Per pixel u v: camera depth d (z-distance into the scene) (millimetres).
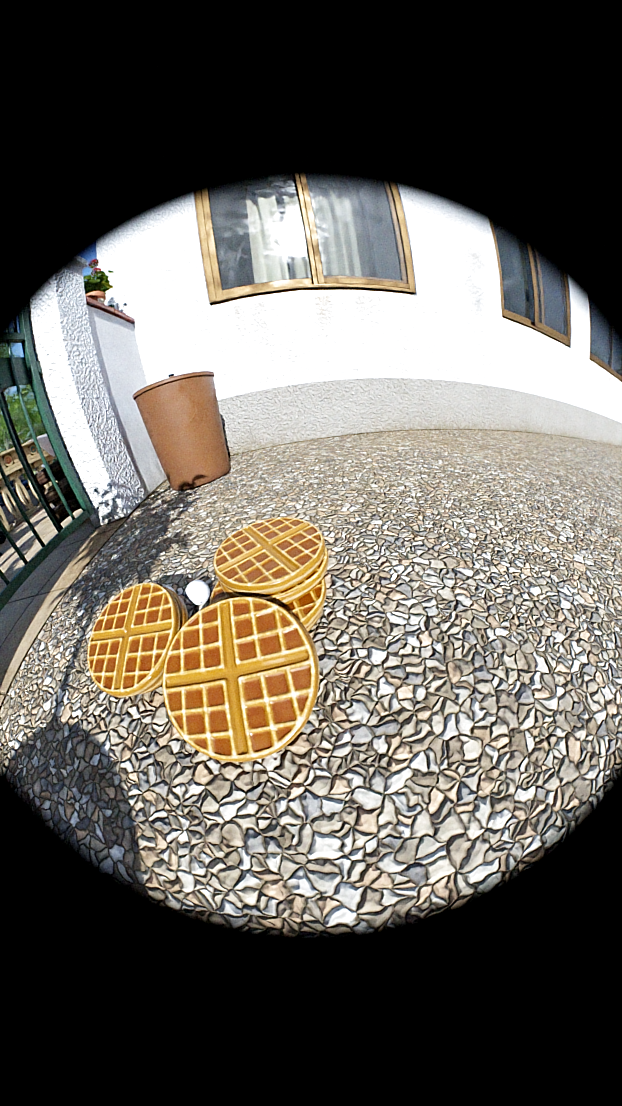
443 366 1169
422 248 673
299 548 341
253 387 1149
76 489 650
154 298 714
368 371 1173
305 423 1317
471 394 1284
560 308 822
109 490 736
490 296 835
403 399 1289
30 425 412
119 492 771
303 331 997
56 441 533
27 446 1844
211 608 261
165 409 705
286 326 968
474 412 1367
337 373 1166
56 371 424
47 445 2175
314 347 1061
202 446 853
